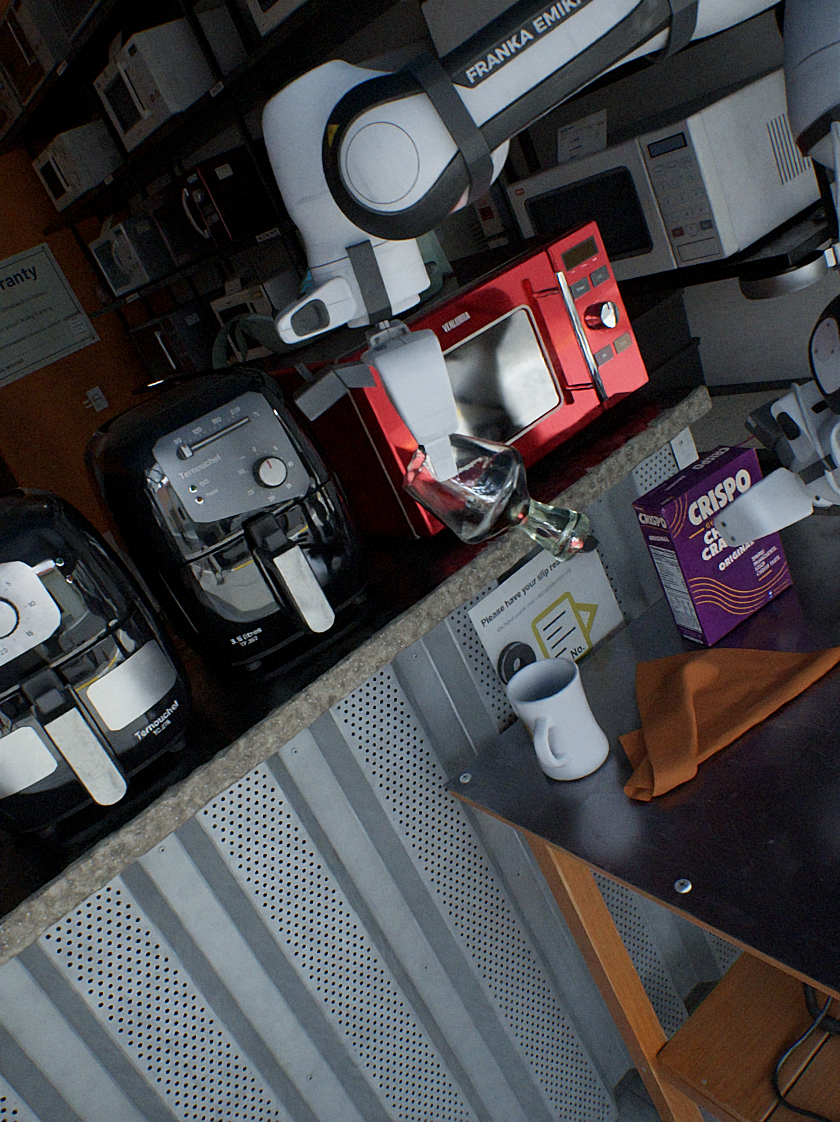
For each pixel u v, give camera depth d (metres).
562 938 1.423
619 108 2.446
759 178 1.914
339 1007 1.155
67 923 0.955
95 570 0.960
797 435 0.911
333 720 1.120
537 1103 1.386
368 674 1.092
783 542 1.366
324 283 0.723
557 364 1.347
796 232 1.905
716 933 0.843
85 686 0.945
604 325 1.371
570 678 1.101
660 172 1.885
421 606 1.126
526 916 1.376
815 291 2.320
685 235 1.925
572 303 1.298
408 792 1.189
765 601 1.238
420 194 0.592
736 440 2.250
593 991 1.471
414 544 1.306
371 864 1.209
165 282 3.924
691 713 1.082
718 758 1.021
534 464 1.394
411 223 0.609
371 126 0.578
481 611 1.232
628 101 2.415
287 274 3.438
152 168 3.948
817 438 0.883
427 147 0.577
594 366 1.332
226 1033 1.069
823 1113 1.170
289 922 1.147
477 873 1.266
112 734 0.969
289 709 1.036
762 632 1.192
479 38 0.554
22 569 0.912
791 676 1.077
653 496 1.174
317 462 1.124
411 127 0.574
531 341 1.336
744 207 1.895
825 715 1.012
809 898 0.818
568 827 1.023
